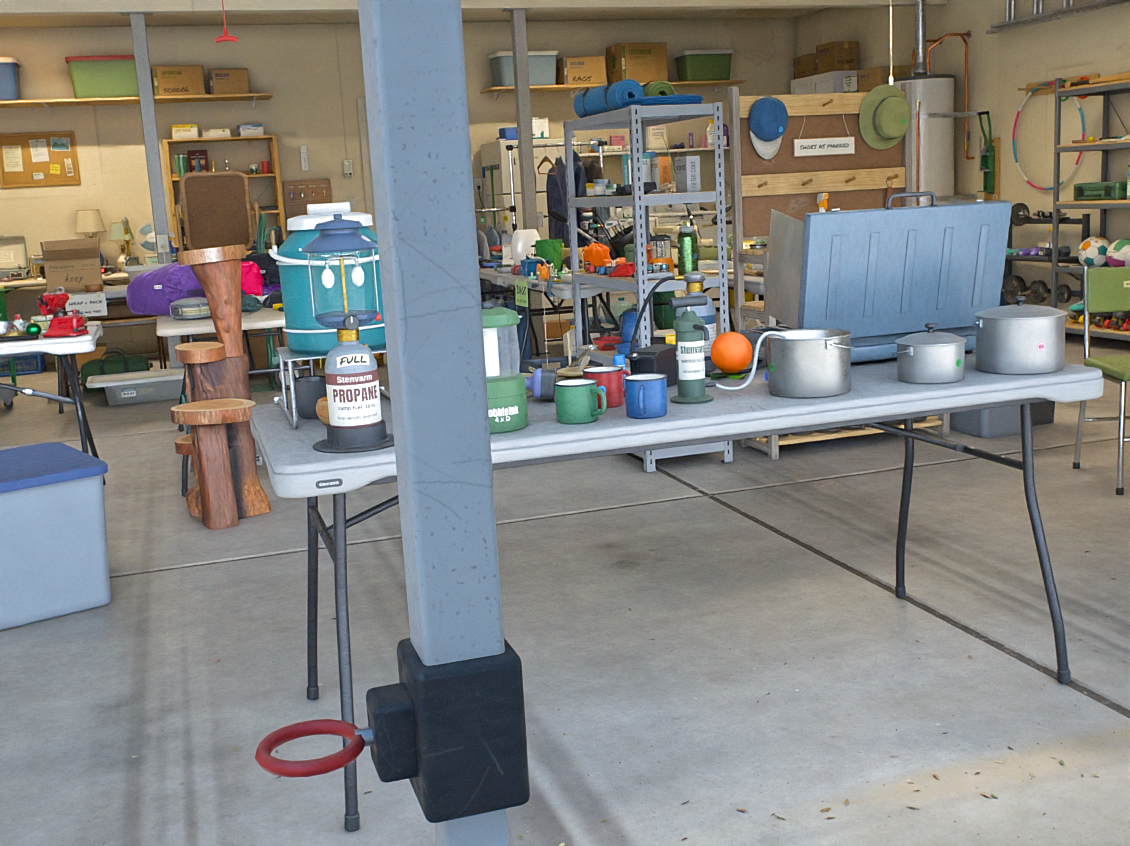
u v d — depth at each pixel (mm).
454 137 403
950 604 3412
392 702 436
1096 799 2323
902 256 2851
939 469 4962
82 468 3685
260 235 8240
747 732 2690
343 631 2362
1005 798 2346
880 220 2801
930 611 3386
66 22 9773
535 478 5197
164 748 2771
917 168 9475
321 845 2314
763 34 11930
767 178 5406
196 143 10490
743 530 4250
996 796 2352
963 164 9744
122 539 4584
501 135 10803
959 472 4895
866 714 2746
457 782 436
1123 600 3367
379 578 3937
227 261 4679
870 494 4634
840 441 5589
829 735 2653
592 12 10861
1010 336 2692
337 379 2274
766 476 5006
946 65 9813
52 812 2500
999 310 2738
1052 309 2719
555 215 8256
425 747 431
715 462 5308
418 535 422
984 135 9367
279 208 10434
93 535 3748
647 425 2382
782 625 3324
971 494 4554
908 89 5543
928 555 3859
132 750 2770
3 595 3611
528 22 11203
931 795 2373
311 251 2221
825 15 11478
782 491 4752
